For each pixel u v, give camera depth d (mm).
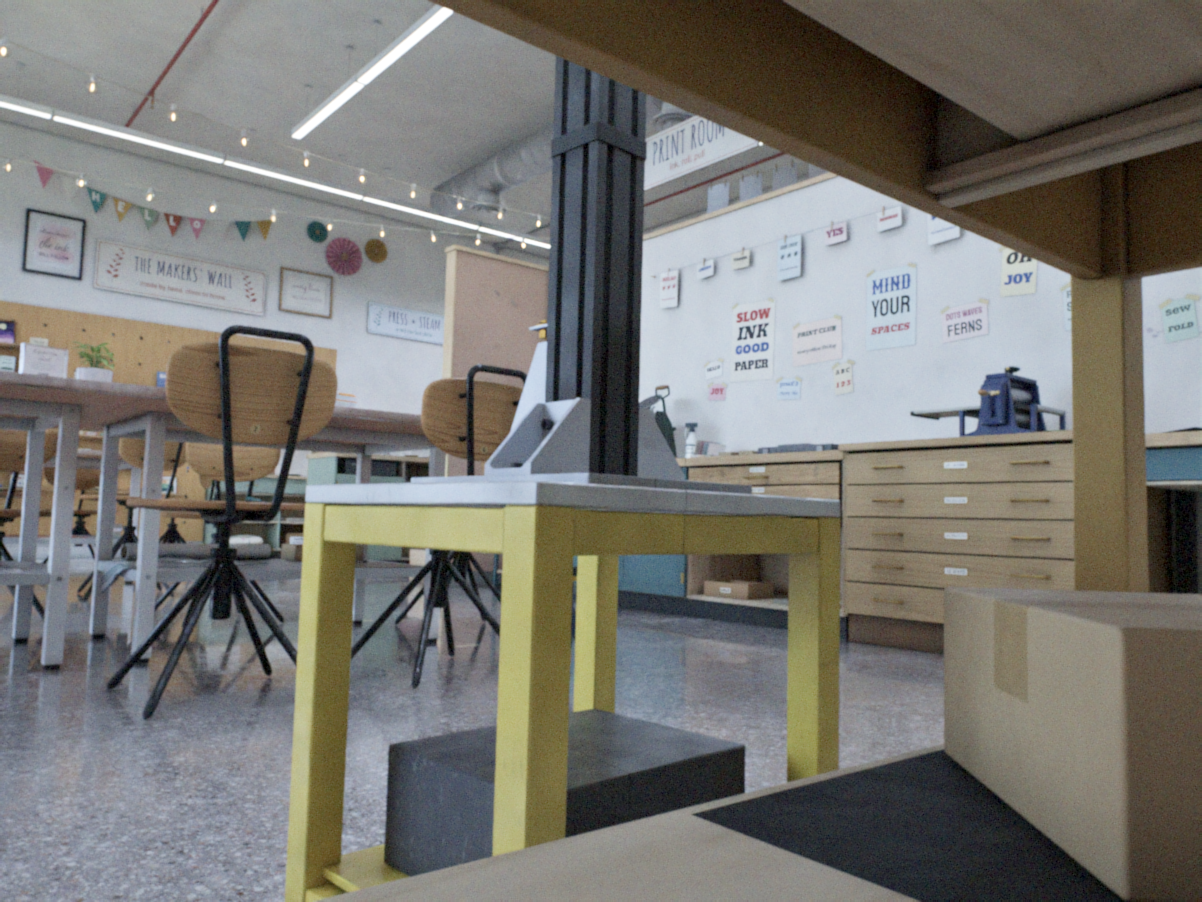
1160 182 865
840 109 625
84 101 7290
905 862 404
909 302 4100
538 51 6323
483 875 378
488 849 676
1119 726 371
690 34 533
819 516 807
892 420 4129
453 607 4491
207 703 2110
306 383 2094
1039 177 644
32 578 2469
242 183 8962
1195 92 547
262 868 1143
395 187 9020
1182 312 3239
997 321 3775
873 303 4248
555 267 816
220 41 6301
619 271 801
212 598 2192
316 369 2168
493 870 383
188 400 2004
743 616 4106
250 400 2072
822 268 4497
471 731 837
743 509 727
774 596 4341
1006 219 769
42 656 2497
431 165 8430
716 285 5059
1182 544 3137
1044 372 3608
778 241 4691
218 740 1773
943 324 3962
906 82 679
